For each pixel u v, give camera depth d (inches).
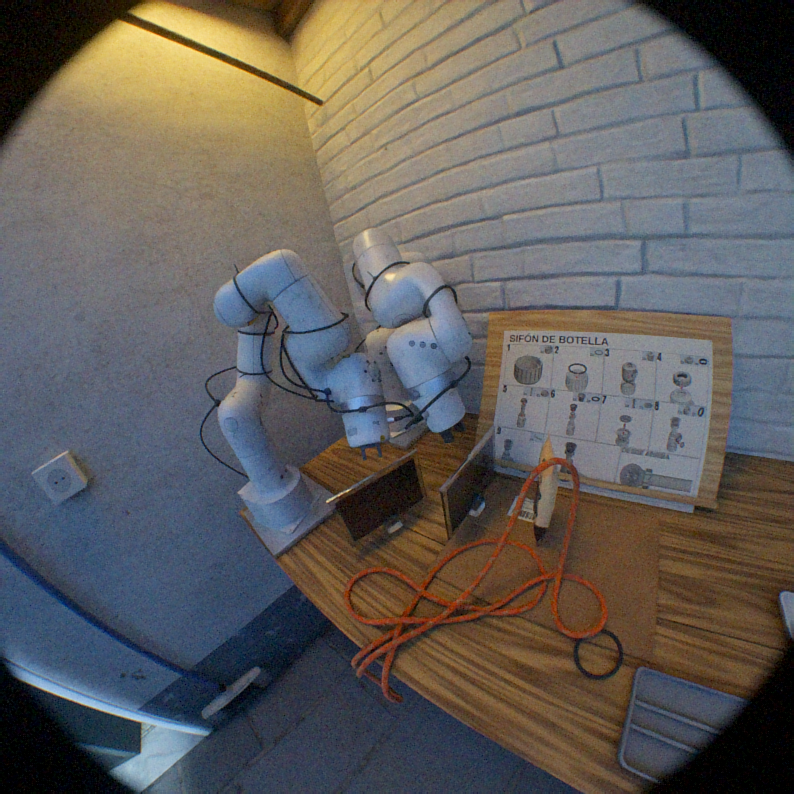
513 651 8.67
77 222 10.48
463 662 8.87
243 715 21.73
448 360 14.25
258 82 17.25
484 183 17.80
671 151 8.00
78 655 9.99
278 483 18.91
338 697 25.39
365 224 27.41
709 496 10.00
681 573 8.04
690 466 11.08
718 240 8.70
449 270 24.27
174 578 19.29
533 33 8.06
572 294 17.92
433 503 19.51
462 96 14.02
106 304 13.99
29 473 9.80
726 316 10.18
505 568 12.93
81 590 11.83
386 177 22.71
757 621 4.09
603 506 14.12
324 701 24.82
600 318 16.15
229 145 18.14
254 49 14.98
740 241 7.69
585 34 6.54
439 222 22.09
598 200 13.08
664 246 11.54
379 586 13.96
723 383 9.94
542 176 14.78
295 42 16.91
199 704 18.35
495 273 21.54
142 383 17.43
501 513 16.71
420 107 16.33
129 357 16.27
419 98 15.88
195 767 13.50
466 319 25.69
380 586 13.95
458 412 15.03
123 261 14.32
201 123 15.16
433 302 13.57
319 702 24.71
